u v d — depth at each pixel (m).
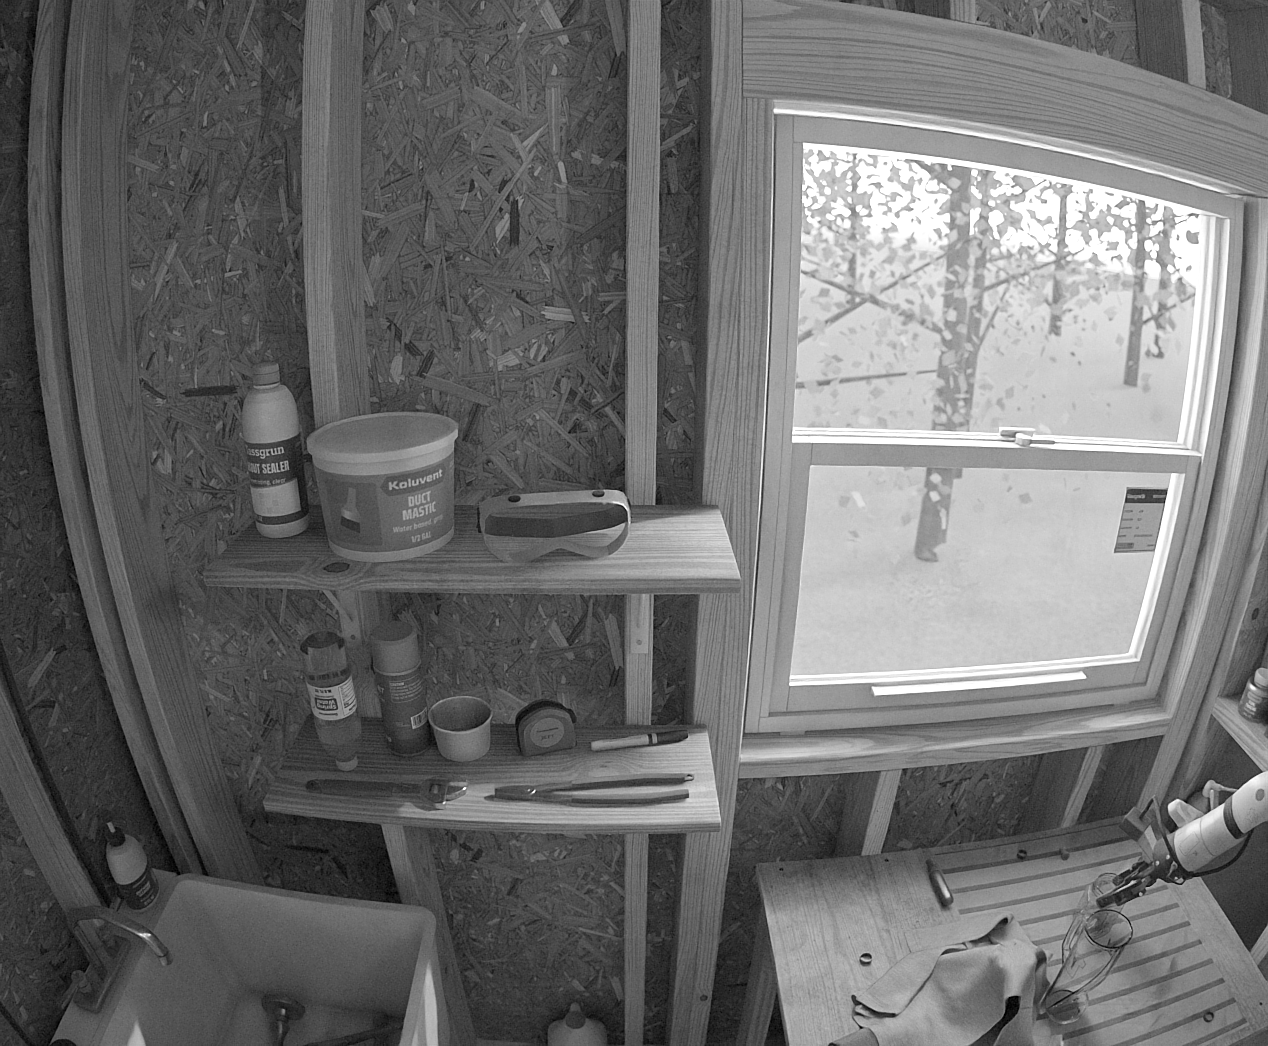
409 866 1.295
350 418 0.965
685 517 1.023
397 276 1.090
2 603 0.972
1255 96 0.901
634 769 1.087
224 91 0.975
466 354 1.133
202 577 1.250
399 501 0.866
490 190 1.052
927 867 1.256
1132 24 0.938
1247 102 0.927
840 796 1.425
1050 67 0.857
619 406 1.164
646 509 1.048
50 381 0.981
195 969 1.149
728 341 0.993
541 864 1.472
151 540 1.178
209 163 1.014
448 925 1.543
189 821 1.272
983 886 1.194
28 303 1.012
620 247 1.084
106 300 1.004
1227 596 1.143
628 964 1.395
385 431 0.918
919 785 1.424
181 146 1.000
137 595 1.127
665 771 1.083
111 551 1.079
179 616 1.267
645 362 1.001
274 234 1.060
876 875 1.250
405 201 1.052
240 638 1.291
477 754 1.096
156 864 1.358
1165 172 0.972
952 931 1.104
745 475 1.055
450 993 1.490
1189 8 0.801
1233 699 1.155
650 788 1.048
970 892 1.185
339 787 1.002
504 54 0.982
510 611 1.275
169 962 0.888
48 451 1.106
